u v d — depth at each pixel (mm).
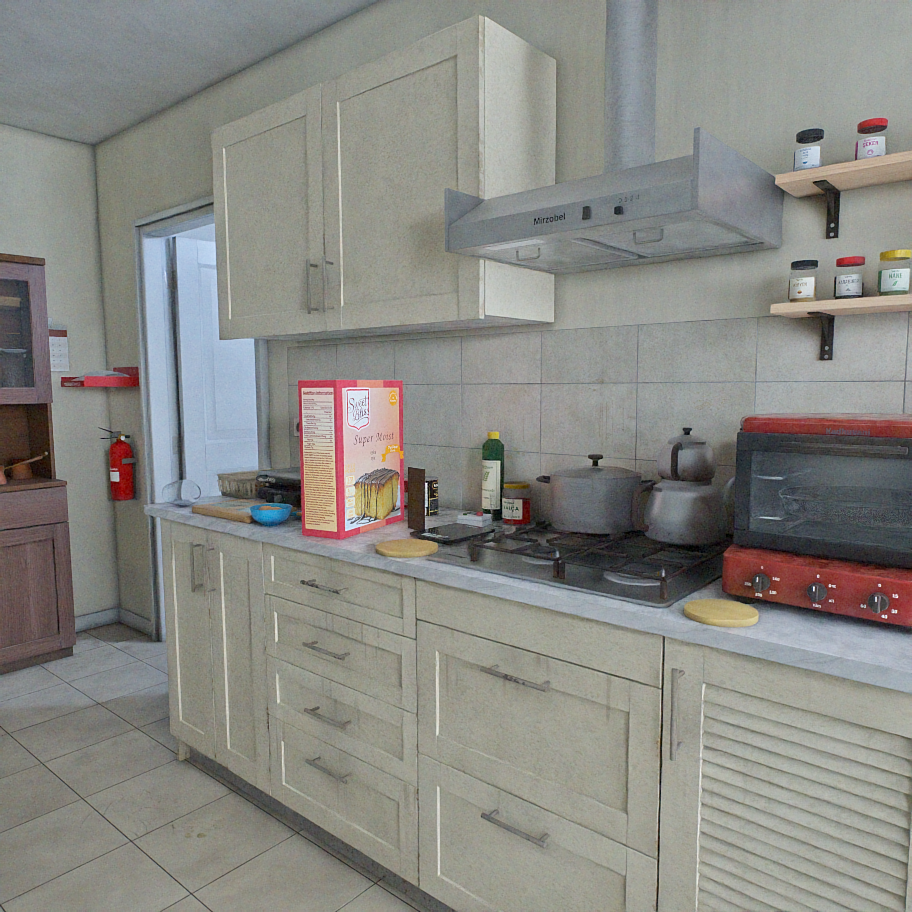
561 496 1709
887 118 1464
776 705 1147
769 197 1533
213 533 2195
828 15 1518
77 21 2477
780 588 1238
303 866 1952
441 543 1792
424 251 1881
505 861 1542
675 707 1209
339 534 1860
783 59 1581
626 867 1340
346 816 1891
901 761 1035
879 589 1139
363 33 2414
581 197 1425
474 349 2213
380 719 1771
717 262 1710
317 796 1968
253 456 3953
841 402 1562
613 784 1351
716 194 1317
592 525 1671
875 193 1489
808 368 1599
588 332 1951
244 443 3908
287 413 2857
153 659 3441
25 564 3277
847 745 1081
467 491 2278
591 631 1346
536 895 1494
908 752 1024
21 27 2516
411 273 1917
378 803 1802
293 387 2819
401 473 2111
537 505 2107
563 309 1996
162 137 3306
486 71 1728
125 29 2534
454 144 1787
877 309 1432
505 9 2040
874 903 1075
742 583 1280
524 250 1657
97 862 1973
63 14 2430
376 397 1980
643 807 1305
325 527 1879
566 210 1428
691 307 1760
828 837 1109
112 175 3652
